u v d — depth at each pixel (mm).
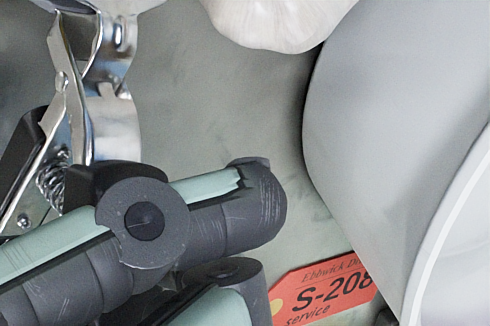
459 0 351
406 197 357
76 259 160
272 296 506
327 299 544
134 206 167
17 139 306
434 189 343
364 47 380
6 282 156
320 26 314
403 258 366
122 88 299
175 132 386
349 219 408
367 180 380
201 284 181
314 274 519
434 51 351
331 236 508
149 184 170
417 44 358
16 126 307
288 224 476
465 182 320
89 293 161
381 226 377
